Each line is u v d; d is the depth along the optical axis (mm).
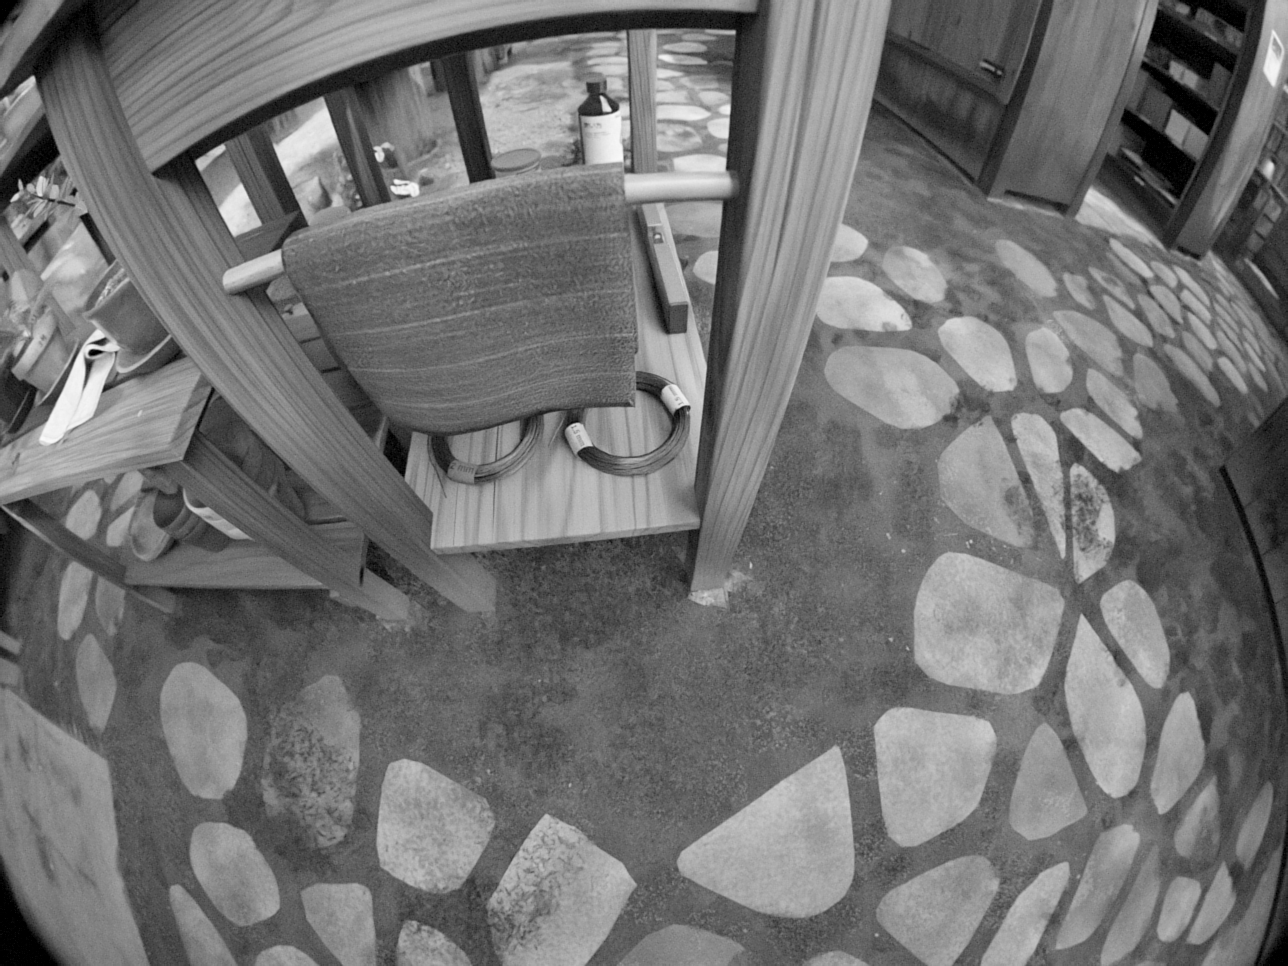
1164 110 1065
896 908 388
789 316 238
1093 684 516
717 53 2192
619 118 681
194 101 89
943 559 647
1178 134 1053
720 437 325
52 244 930
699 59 2083
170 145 97
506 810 476
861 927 380
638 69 633
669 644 596
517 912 397
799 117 147
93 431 217
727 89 1746
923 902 386
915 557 651
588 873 436
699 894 423
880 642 589
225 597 590
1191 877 241
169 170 114
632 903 415
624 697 557
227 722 482
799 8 110
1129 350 929
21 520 239
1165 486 701
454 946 360
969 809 451
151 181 104
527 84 1883
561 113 1575
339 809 447
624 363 267
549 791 492
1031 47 810
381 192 586
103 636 503
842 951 362
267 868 367
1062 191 1229
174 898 261
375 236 174
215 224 157
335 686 541
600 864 444
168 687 488
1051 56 788
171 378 240
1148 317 1031
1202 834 288
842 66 129
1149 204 1446
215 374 197
